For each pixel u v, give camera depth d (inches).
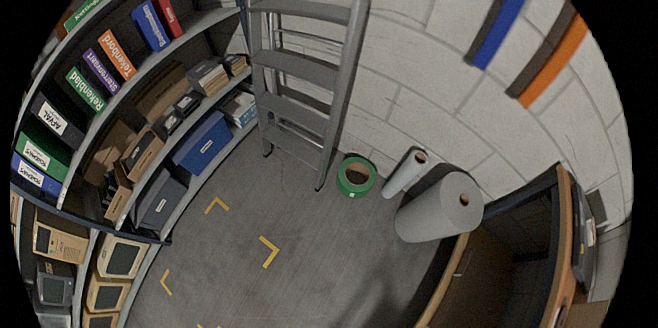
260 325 34.05
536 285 18.50
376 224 42.70
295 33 21.11
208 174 42.07
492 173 22.85
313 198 44.83
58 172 7.48
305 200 44.64
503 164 20.01
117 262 23.49
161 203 33.29
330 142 31.38
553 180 11.98
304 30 23.08
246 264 39.09
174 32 16.27
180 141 34.96
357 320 34.89
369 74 24.78
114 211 20.89
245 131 46.11
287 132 51.50
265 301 36.23
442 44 14.32
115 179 23.12
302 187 45.77
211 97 31.44
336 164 48.02
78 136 9.94
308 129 29.97
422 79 20.10
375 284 37.84
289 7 15.39
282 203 44.32
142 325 29.27
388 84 24.33
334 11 14.40
